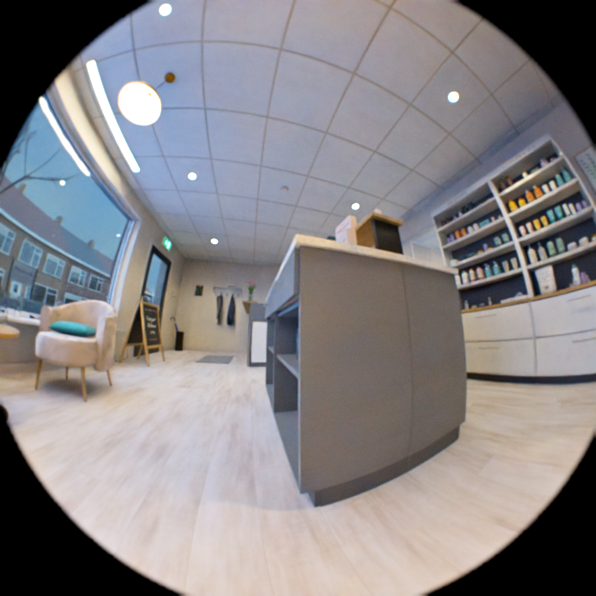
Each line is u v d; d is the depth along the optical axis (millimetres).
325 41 691
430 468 459
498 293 1417
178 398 1152
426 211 2439
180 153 1589
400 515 289
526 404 596
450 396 615
